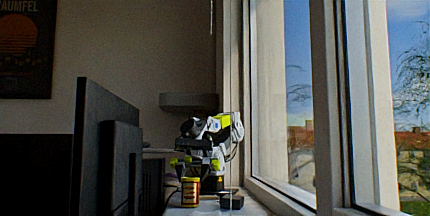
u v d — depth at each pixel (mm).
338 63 483
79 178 549
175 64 2110
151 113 2060
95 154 624
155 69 2097
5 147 1767
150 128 2048
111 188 646
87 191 580
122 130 713
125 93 2064
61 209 1747
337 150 468
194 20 2157
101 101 660
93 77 2063
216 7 2120
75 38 2087
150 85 2082
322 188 490
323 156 487
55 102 2027
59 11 2102
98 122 641
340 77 479
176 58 2116
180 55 2120
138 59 2098
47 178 1762
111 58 2086
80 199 546
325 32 490
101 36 2100
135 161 794
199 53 2131
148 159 1214
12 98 2007
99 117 647
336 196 460
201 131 1099
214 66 2127
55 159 1777
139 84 2078
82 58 2074
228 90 1502
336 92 479
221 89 1636
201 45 2138
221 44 1661
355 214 410
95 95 621
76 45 2081
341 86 477
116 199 665
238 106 1496
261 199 1048
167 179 1808
